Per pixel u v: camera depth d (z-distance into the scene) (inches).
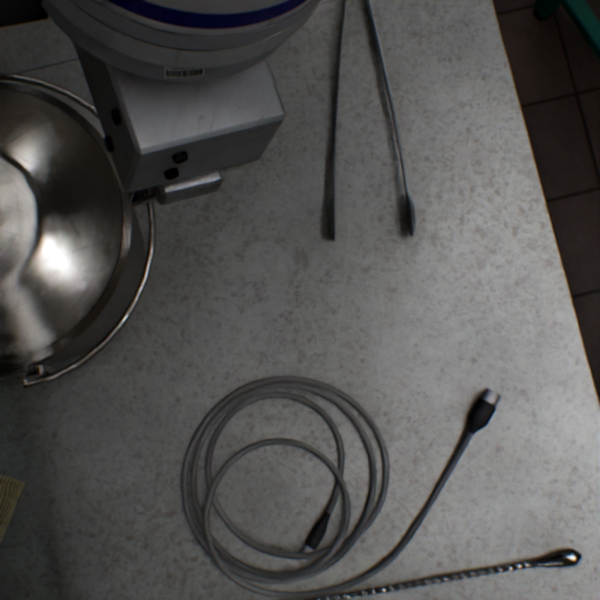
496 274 30.77
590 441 30.32
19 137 24.14
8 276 23.61
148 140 14.34
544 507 30.14
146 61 12.91
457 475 30.22
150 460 30.24
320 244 30.84
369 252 30.82
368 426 30.34
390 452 30.27
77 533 30.04
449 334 30.60
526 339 30.59
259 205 30.95
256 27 12.37
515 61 67.77
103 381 30.45
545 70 67.72
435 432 30.33
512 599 29.89
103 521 30.07
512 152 31.12
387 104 31.25
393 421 30.36
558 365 30.52
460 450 29.94
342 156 31.09
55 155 24.17
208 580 29.92
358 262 30.80
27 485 30.17
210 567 29.96
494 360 30.53
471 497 30.16
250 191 30.99
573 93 67.58
